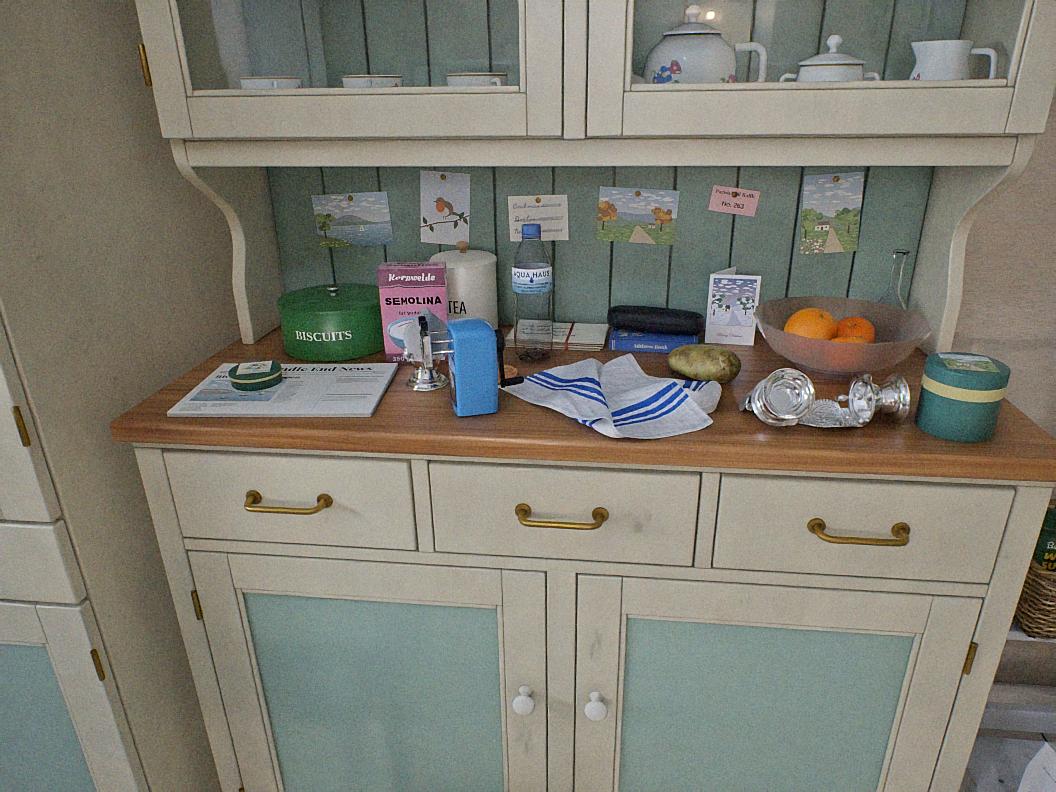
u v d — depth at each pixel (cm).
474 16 111.9
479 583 100.4
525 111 92.9
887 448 85.0
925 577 91.7
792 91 88.6
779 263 121.3
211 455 96.8
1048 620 107.8
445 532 97.3
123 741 105.6
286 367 110.3
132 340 104.0
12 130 82.3
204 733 126.5
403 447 90.7
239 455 96.4
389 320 110.3
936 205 112.1
